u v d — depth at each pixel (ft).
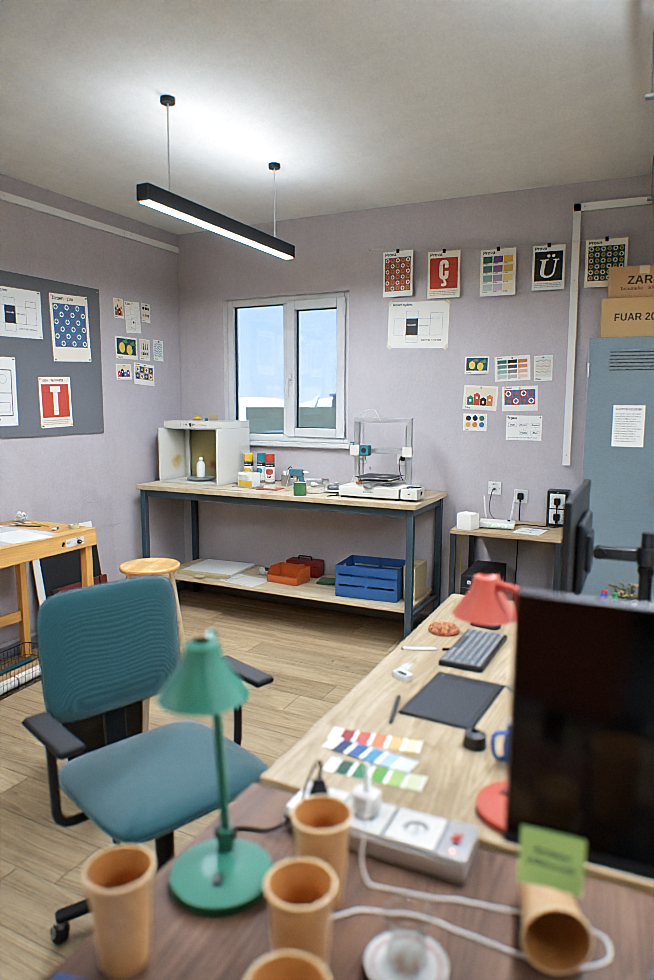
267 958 2.284
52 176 11.853
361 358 14.421
